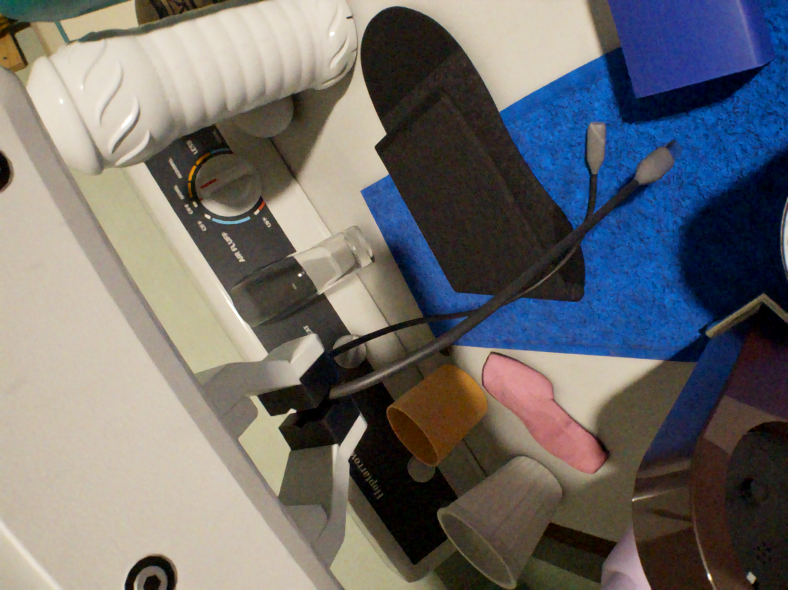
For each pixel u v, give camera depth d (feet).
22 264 0.191
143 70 0.810
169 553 0.214
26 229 0.196
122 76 0.786
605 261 0.889
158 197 1.665
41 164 0.209
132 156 0.892
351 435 0.413
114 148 0.850
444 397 1.505
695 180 0.671
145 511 0.211
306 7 0.991
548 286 0.982
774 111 0.532
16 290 0.187
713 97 0.586
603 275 0.910
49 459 0.181
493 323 1.285
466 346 1.488
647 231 0.784
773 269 0.641
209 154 1.718
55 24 1.575
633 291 0.874
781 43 0.476
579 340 1.061
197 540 0.229
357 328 1.820
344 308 1.812
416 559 1.820
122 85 0.792
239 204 1.712
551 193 0.901
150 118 0.852
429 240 1.225
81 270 0.215
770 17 0.467
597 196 0.826
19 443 0.172
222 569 0.236
